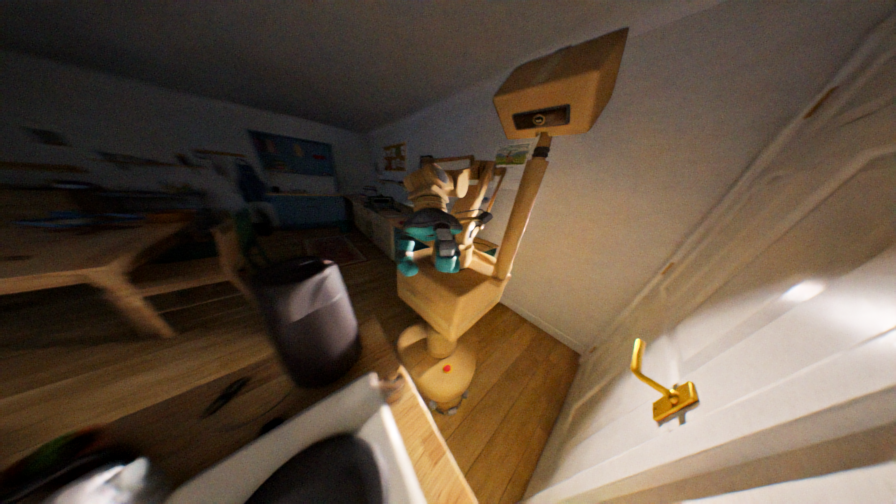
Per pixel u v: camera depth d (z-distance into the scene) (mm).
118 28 1101
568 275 1161
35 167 1711
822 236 252
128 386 817
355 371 353
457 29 874
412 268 261
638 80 765
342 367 321
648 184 809
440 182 317
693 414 254
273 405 292
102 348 962
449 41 953
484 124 1392
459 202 600
